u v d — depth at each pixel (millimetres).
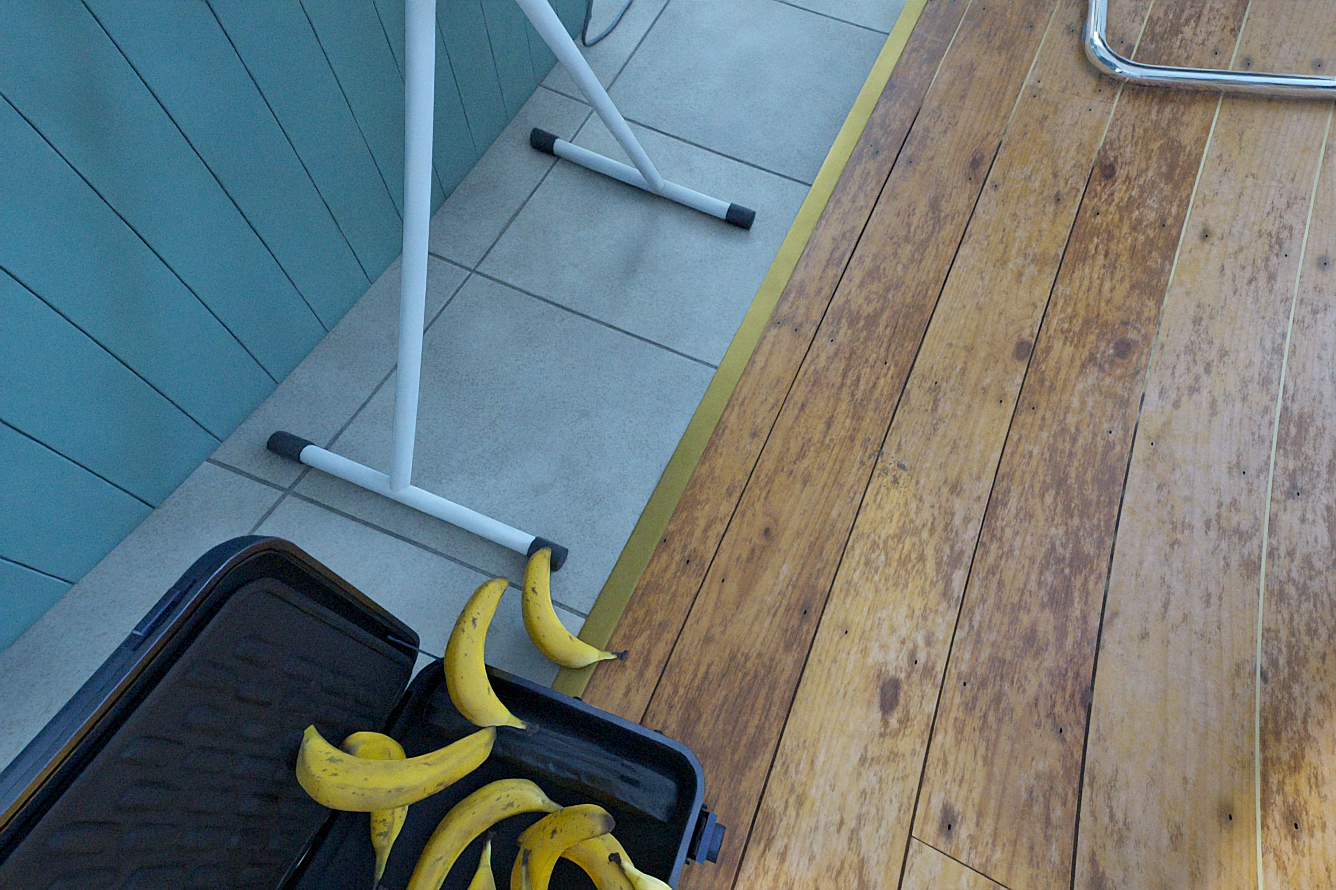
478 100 1091
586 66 760
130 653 428
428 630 798
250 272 833
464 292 1024
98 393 740
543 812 718
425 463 894
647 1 1347
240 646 499
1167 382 1008
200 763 501
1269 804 770
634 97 1234
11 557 739
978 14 1366
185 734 485
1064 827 745
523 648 793
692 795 727
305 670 563
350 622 596
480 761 601
